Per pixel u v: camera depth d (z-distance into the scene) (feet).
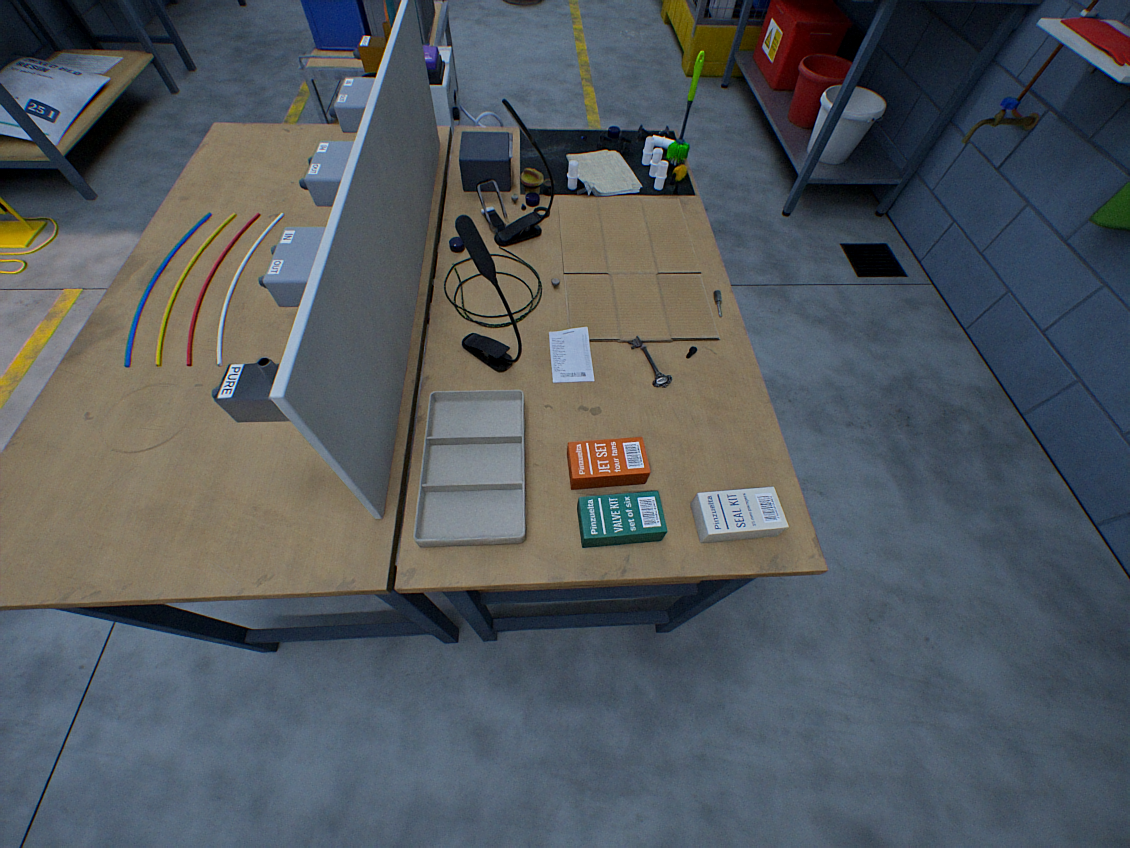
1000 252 6.126
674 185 3.667
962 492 5.318
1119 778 3.959
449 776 3.795
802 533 2.213
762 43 9.171
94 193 7.448
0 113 6.879
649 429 2.484
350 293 1.846
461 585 2.031
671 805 3.752
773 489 2.182
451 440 2.335
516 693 4.117
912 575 4.798
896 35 7.751
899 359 6.334
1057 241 5.461
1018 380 5.939
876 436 5.670
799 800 3.799
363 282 1.992
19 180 7.641
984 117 6.296
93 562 2.022
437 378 2.606
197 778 3.727
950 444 5.650
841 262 7.348
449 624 3.903
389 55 2.470
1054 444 5.546
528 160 3.773
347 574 2.037
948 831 3.732
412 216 2.855
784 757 3.947
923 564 4.863
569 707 4.077
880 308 6.838
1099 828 3.779
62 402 2.434
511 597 3.142
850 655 4.381
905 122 7.612
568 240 3.234
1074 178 5.276
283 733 3.902
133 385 2.505
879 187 8.214
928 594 4.704
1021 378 5.902
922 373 6.219
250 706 3.992
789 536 2.203
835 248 7.524
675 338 2.801
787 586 4.692
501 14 11.957
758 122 9.558
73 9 8.861
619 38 11.460
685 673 4.250
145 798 3.651
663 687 4.185
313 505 2.194
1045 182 5.573
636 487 2.305
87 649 4.169
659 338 2.793
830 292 6.977
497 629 3.866
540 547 2.131
